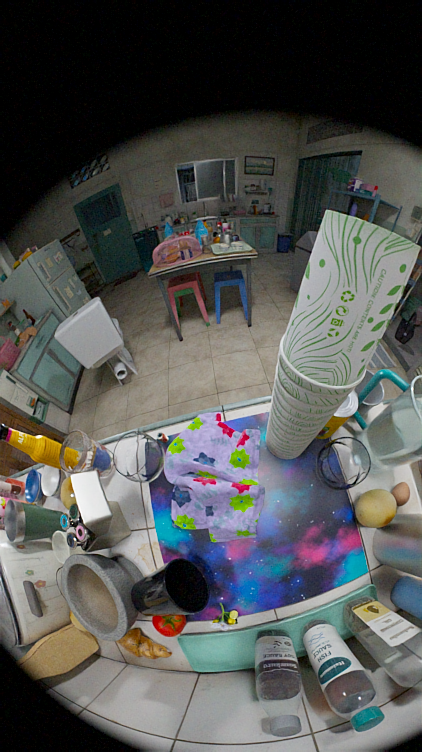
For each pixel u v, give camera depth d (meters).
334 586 0.266
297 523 0.307
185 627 0.225
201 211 1.663
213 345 1.511
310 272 0.076
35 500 0.234
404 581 0.247
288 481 0.332
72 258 0.787
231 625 0.235
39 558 0.158
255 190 1.432
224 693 0.129
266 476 0.334
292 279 1.808
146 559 0.268
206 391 1.339
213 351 1.484
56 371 0.972
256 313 1.703
